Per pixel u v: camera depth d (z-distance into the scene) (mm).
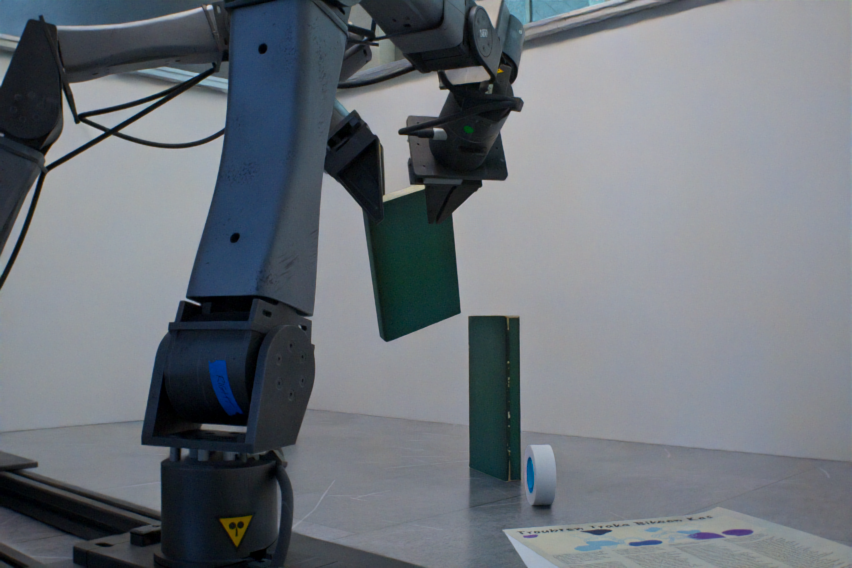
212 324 493
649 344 1263
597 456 1150
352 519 804
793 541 680
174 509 475
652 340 1259
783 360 1127
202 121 1704
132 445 1274
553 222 1385
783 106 1136
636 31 1291
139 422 1556
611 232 1312
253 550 477
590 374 1330
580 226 1350
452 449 1227
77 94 1527
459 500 885
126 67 982
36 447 1249
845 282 1075
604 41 1329
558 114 1384
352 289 1705
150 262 1615
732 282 1179
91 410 1523
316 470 1065
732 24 1187
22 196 933
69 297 1504
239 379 478
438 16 726
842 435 1071
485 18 803
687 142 1230
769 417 1137
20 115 913
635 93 1290
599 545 697
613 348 1304
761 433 1144
